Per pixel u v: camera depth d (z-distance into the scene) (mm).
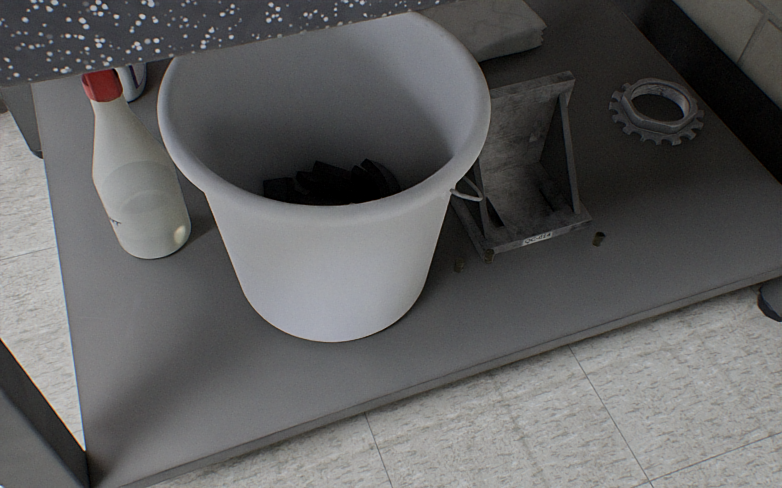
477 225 925
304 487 922
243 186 861
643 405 1008
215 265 894
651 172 1016
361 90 838
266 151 867
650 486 943
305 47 797
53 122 1025
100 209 938
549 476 944
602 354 1052
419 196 610
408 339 843
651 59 1160
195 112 722
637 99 1104
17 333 1036
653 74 1139
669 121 1078
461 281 894
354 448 954
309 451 950
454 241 931
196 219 935
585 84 1120
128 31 248
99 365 810
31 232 1140
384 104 841
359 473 935
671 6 1399
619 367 1041
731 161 1034
